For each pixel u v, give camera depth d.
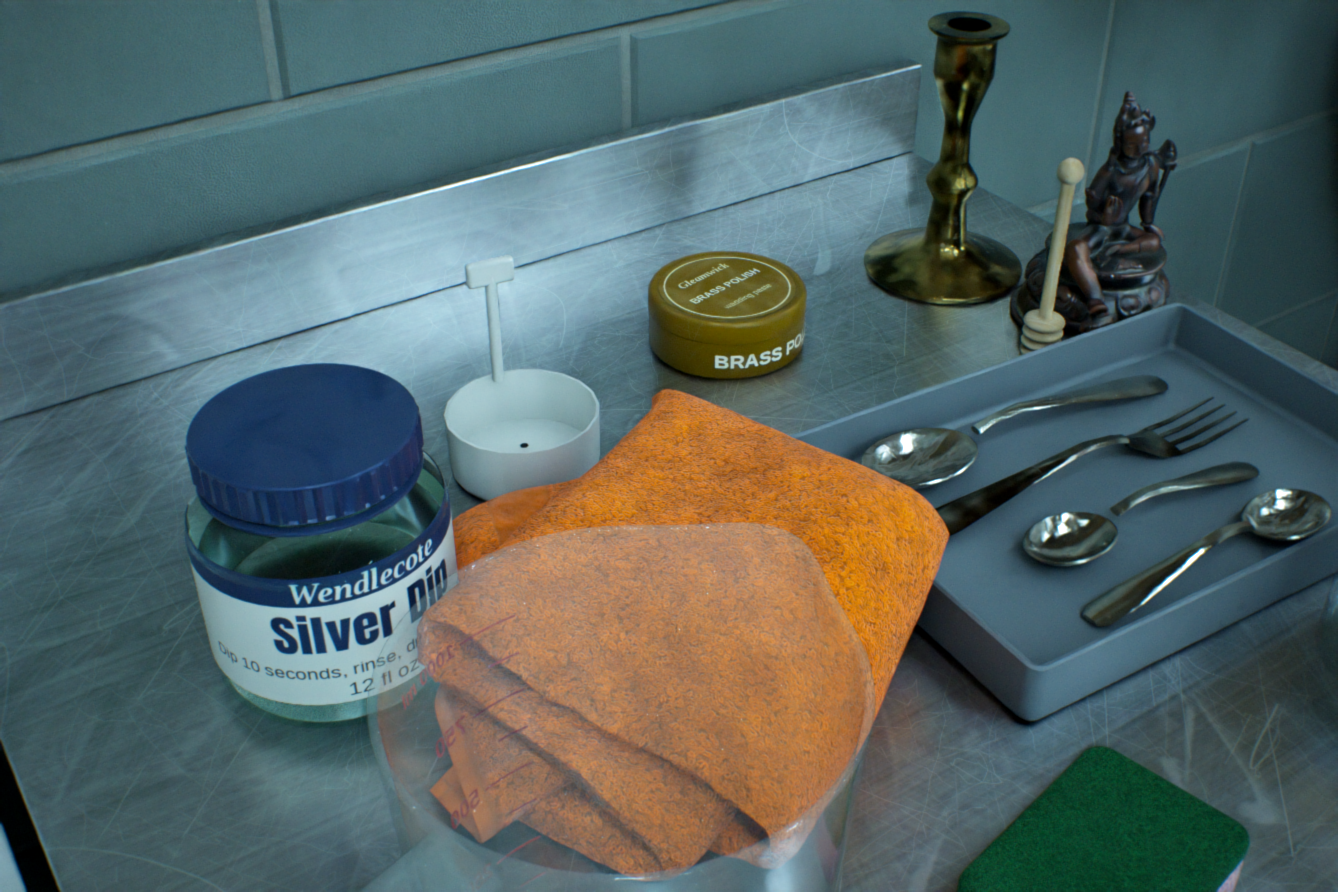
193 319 0.733
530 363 0.746
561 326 0.777
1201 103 1.144
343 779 0.516
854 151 0.934
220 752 0.526
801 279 0.751
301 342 0.764
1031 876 0.446
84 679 0.557
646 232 0.867
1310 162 1.275
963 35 0.738
